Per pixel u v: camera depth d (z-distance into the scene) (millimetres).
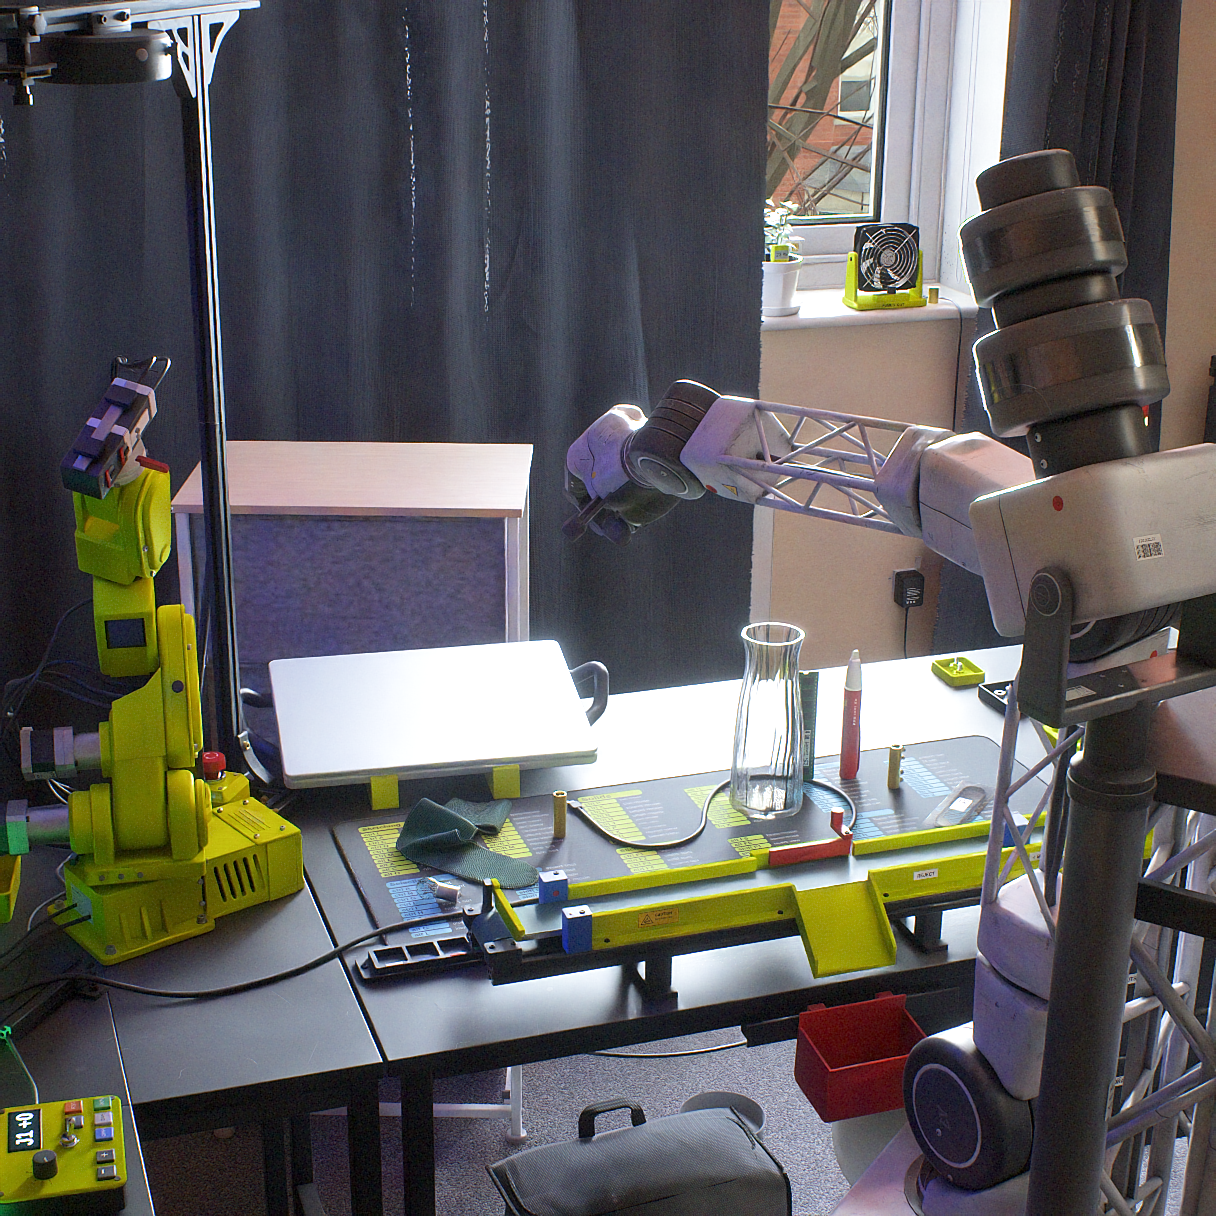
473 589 2620
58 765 1913
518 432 3389
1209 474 1293
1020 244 1292
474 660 2419
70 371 3114
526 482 2669
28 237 3000
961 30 3715
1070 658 1491
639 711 2487
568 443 3450
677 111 3299
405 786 2279
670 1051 3130
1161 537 1265
